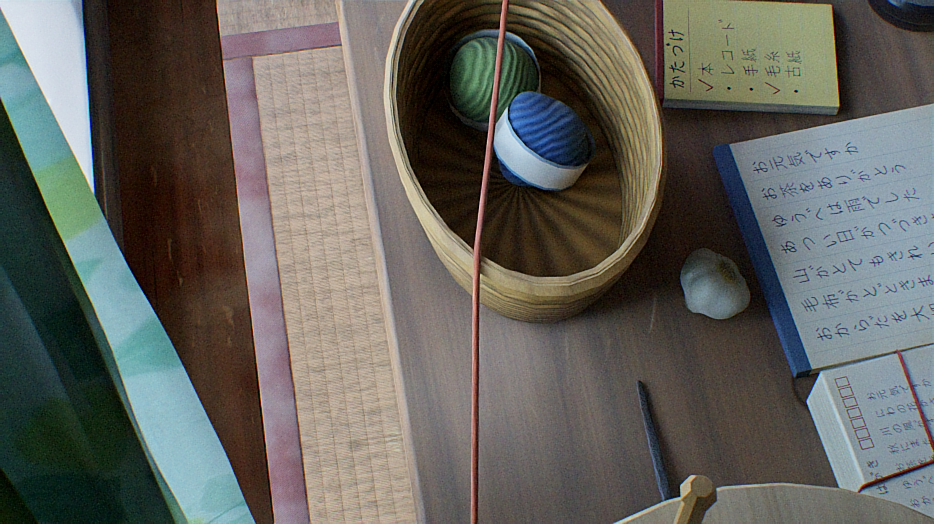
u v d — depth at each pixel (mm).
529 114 1067
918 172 1117
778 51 1162
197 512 971
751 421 1037
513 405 1041
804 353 1050
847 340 1055
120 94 1572
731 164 1118
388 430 1411
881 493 967
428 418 1036
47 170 605
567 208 1104
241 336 1450
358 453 1400
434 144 1127
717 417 1038
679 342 1063
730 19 1175
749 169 1117
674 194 1117
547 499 1011
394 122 1031
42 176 608
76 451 476
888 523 921
